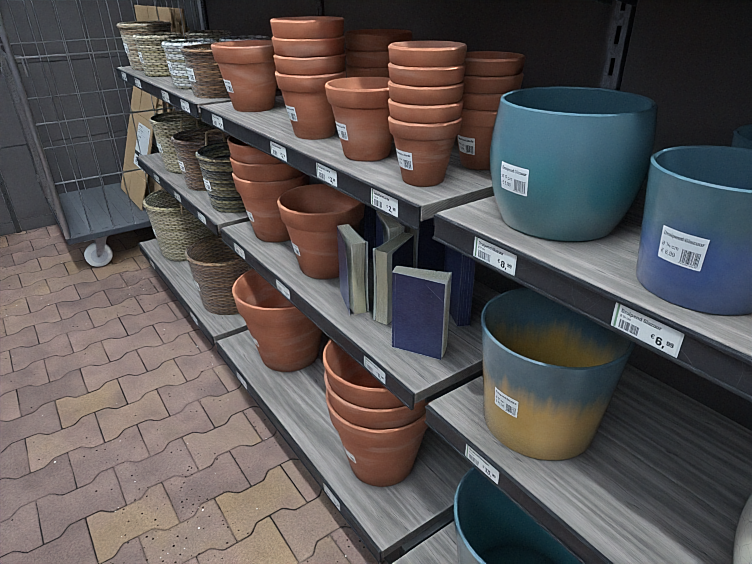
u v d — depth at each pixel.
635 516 0.770
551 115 0.620
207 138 1.871
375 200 0.913
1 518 1.416
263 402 1.578
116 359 2.011
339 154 1.069
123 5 2.908
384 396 1.103
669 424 0.928
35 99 2.848
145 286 2.494
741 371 0.495
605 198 0.650
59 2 2.745
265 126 1.282
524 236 0.719
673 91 0.869
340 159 1.039
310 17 1.152
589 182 0.636
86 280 2.550
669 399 0.983
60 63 2.849
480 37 1.157
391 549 1.181
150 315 2.275
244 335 1.877
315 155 1.064
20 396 1.835
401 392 1.037
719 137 0.834
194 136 2.052
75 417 1.744
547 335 0.969
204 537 1.362
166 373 1.936
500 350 0.794
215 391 1.848
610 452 0.874
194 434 1.673
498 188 0.718
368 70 1.162
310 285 1.364
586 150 0.619
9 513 1.429
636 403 0.974
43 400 1.816
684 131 0.873
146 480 1.520
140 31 2.040
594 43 0.953
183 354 2.034
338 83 1.035
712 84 0.820
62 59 2.846
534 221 0.693
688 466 0.848
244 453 1.604
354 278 1.196
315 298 1.308
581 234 0.689
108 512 1.429
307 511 1.426
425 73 0.784
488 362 0.843
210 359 2.006
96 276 2.584
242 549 1.332
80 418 1.739
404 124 0.831
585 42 0.967
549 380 0.762
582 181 0.636
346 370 1.304
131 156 2.925
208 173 1.736
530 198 0.674
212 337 1.875
